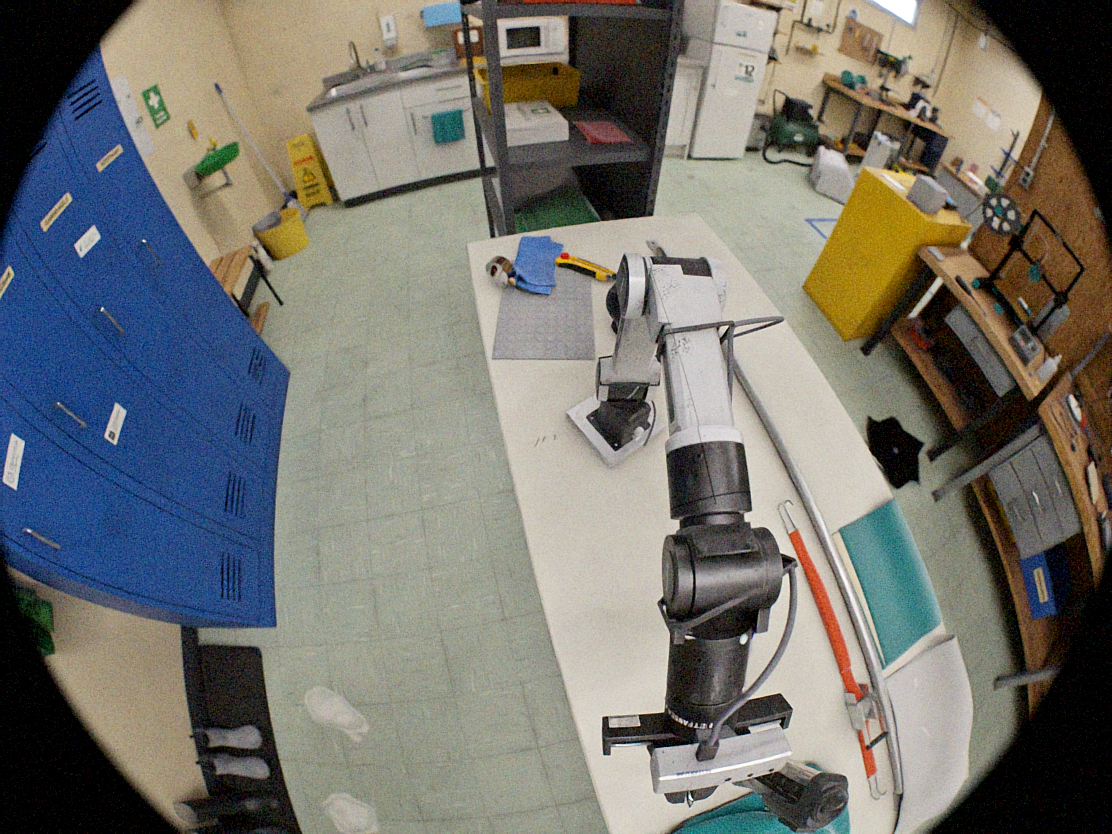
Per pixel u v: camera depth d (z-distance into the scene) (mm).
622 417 637
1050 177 603
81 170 424
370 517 1367
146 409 765
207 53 1271
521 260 994
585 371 812
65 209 401
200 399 1036
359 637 1119
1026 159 708
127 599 514
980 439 1419
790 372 806
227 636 1052
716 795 375
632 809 376
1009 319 996
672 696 217
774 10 2109
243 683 955
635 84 1016
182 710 739
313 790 765
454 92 2122
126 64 631
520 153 1034
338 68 2084
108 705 411
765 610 213
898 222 1270
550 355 833
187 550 806
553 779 873
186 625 961
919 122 2617
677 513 242
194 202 1478
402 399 1658
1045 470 690
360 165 2350
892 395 1630
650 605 562
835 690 446
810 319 1914
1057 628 580
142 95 846
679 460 250
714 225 2387
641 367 546
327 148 2153
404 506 1395
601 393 601
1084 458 543
